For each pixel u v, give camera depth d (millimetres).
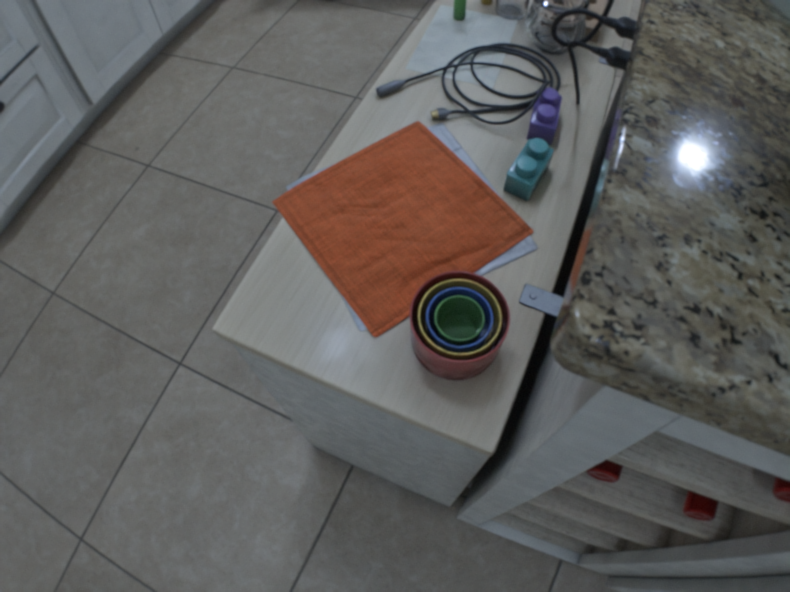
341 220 590
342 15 1750
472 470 600
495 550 956
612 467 428
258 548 974
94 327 1216
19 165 1273
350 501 1014
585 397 246
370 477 1035
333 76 1588
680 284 190
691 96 239
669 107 235
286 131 1483
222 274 1269
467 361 451
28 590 918
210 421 1100
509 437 591
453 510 997
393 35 1679
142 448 1074
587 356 190
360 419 616
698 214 205
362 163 628
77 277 1287
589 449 292
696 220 203
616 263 195
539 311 531
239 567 956
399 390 500
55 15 1170
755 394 167
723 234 200
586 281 192
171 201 1385
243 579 945
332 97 1542
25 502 1013
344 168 626
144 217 1365
